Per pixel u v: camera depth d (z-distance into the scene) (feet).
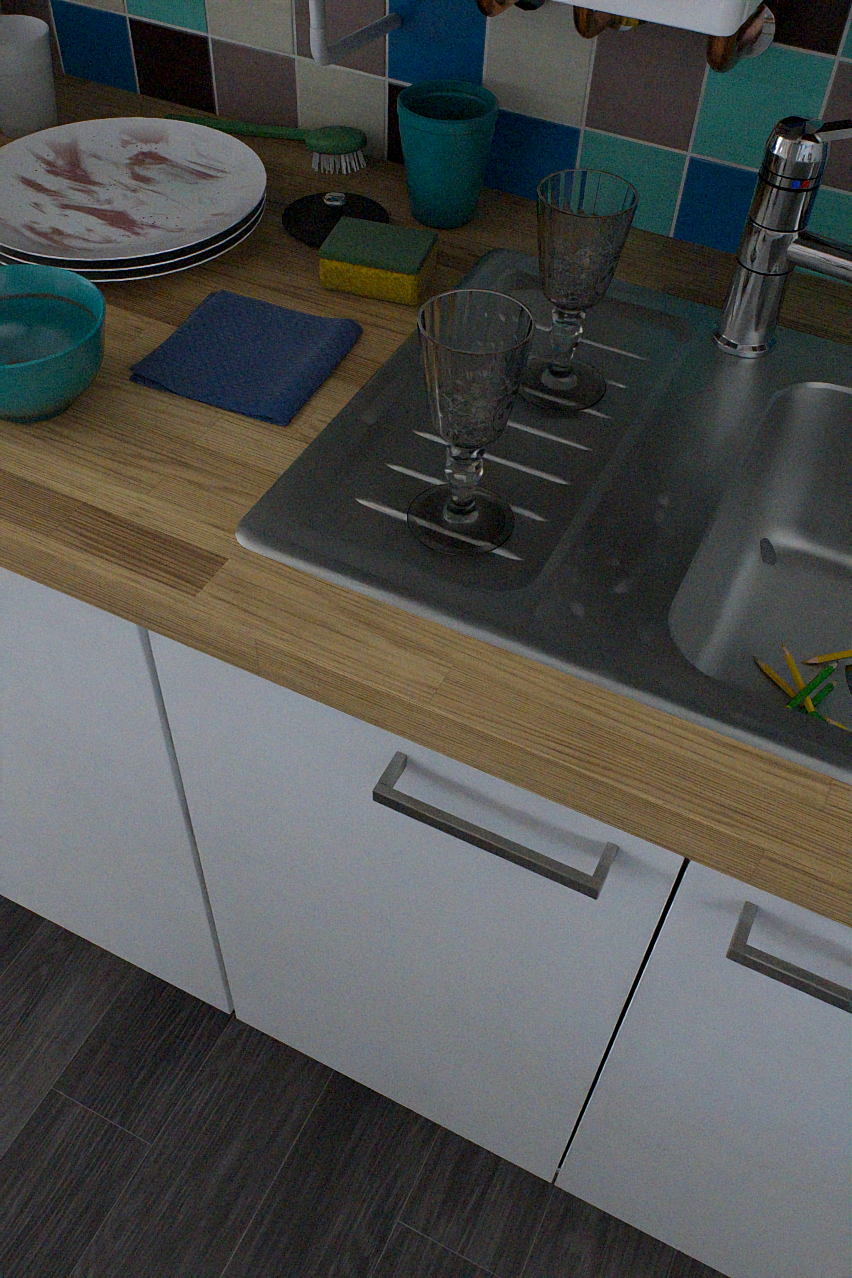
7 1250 4.129
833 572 3.206
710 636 2.993
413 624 2.321
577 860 2.422
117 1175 4.315
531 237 3.410
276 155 3.706
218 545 2.455
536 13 3.172
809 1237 3.225
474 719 2.161
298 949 3.506
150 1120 4.456
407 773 2.497
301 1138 4.433
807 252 2.757
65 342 2.828
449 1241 4.207
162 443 2.683
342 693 2.274
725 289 3.253
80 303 2.762
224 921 3.633
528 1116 3.584
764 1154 2.989
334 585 2.388
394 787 2.564
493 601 2.363
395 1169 4.369
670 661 2.271
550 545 2.516
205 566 2.410
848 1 2.810
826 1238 3.176
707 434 2.777
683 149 3.243
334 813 2.783
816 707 2.876
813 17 2.868
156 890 3.723
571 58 3.212
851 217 3.160
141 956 4.285
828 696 2.903
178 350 2.900
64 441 2.673
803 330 3.124
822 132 2.581
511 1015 3.120
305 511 2.530
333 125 3.709
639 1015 2.776
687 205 3.350
